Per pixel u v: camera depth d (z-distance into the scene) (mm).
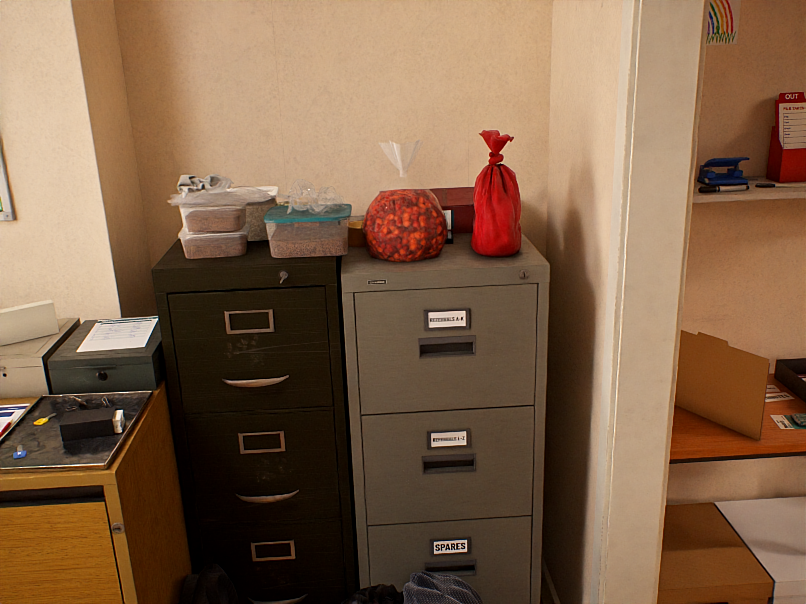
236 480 1898
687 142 1593
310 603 2027
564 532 2339
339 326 1784
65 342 1822
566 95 2069
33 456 1482
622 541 1899
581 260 2007
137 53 2141
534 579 2030
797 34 2227
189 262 1759
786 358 2558
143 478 1601
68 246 1955
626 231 1649
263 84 2187
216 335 1775
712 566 2354
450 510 1949
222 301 1750
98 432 1542
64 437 1531
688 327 2502
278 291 1750
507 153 2289
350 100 2214
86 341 1820
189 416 1836
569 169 2077
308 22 2141
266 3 2119
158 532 1691
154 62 2151
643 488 1854
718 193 2128
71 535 1466
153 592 1631
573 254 2081
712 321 2500
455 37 2176
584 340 2018
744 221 2398
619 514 1874
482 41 2184
